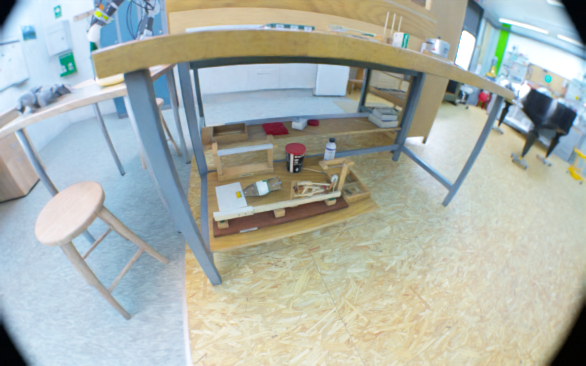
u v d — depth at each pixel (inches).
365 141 73.00
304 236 38.40
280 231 30.66
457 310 24.39
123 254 30.79
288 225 31.68
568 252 26.76
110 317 21.10
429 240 37.29
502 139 101.00
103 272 26.86
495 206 45.65
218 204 34.45
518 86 77.03
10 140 29.56
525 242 33.50
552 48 86.40
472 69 174.11
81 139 69.63
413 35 40.38
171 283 28.29
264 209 30.73
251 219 31.37
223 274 30.97
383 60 13.83
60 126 78.09
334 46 12.17
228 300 27.45
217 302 26.97
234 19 28.12
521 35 115.03
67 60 67.70
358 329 24.34
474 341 19.27
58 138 71.82
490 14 119.93
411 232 39.25
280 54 11.56
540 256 28.91
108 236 33.26
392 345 21.82
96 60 7.67
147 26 28.93
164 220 38.88
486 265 30.54
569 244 28.82
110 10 21.03
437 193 50.18
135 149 62.20
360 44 12.54
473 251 33.89
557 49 81.10
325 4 31.67
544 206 44.81
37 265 22.66
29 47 43.25
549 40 86.05
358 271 32.40
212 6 26.61
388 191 50.22
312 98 115.36
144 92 11.20
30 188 38.32
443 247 35.56
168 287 27.63
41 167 19.08
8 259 19.91
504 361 14.56
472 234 37.78
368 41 12.53
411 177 55.88
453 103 160.53
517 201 47.49
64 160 55.04
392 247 36.32
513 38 127.48
